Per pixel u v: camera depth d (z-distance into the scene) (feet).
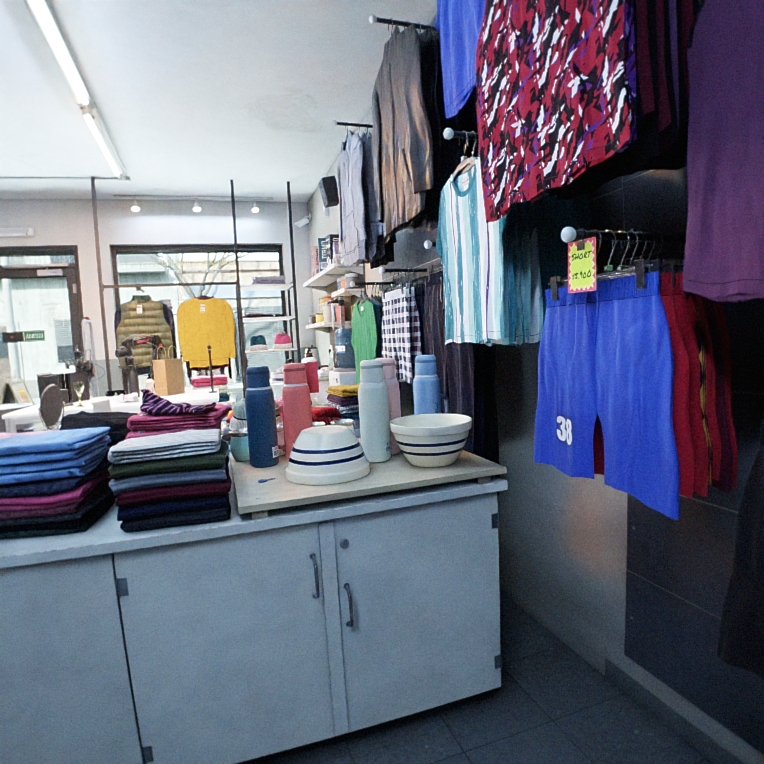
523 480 6.643
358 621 4.446
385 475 4.693
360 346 10.337
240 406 6.355
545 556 6.291
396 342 8.422
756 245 2.527
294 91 10.187
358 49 8.779
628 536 4.919
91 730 3.775
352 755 4.509
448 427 4.672
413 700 4.686
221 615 4.054
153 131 11.583
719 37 2.568
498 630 4.936
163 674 3.935
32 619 3.595
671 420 3.076
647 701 4.773
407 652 4.626
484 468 4.744
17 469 3.806
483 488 4.674
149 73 9.052
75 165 13.251
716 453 3.249
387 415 5.217
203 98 10.197
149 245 17.289
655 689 4.686
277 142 12.813
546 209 4.635
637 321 3.275
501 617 6.702
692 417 3.259
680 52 2.975
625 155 3.202
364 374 5.147
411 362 7.793
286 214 18.422
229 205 17.760
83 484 3.967
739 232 2.614
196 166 14.120
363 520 4.392
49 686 3.658
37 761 3.656
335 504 4.336
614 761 4.226
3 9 6.838
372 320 9.503
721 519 3.933
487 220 4.229
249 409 5.181
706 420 3.221
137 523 3.848
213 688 4.072
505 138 3.874
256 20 7.752
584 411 3.834
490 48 3.923
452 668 4.797
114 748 3.839
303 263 18.752
